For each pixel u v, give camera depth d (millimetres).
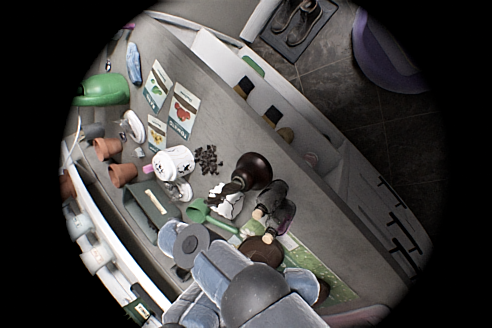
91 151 660
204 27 730
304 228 344
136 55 385
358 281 326
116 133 606
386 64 681
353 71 898
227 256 57
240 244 443
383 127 926
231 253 58
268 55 1088
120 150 615
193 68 335
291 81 1083
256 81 694
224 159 382
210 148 384
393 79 695
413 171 917
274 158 320
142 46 383
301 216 338
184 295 58
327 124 968
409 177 939
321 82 1002
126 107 509
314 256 353
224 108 334
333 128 960
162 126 443
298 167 304
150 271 564
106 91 409
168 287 566
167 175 383
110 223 577
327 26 868
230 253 58
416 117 820
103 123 645
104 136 681
